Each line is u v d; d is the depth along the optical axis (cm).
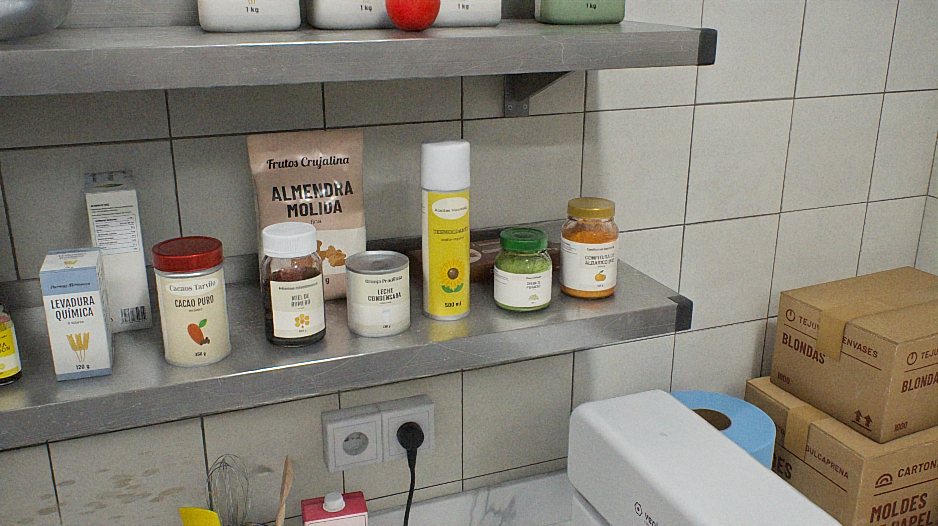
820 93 147.3
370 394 132.6
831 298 143.2
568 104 130.2
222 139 113.1
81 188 108.5
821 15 142.5
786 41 141.5
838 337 135.6
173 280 90.0
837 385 137.3
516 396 142.8
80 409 86.6
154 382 89.6
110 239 98.2
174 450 123.5
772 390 148.7
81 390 87.9
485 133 126.6
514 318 106.1
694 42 100.2
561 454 150.0
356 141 109.4
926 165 161.7
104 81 78.4
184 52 80.2
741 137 143.9
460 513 143.5
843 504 133.5
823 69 146.0
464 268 104.5
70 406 86.1
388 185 123.5
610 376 148.9
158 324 104.2
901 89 153.8
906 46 151.3
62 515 120.2
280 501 119.5
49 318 87.5
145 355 95.9
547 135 130.4
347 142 108.9
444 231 101.9
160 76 80.1
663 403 106.4
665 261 145.8
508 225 132.0
